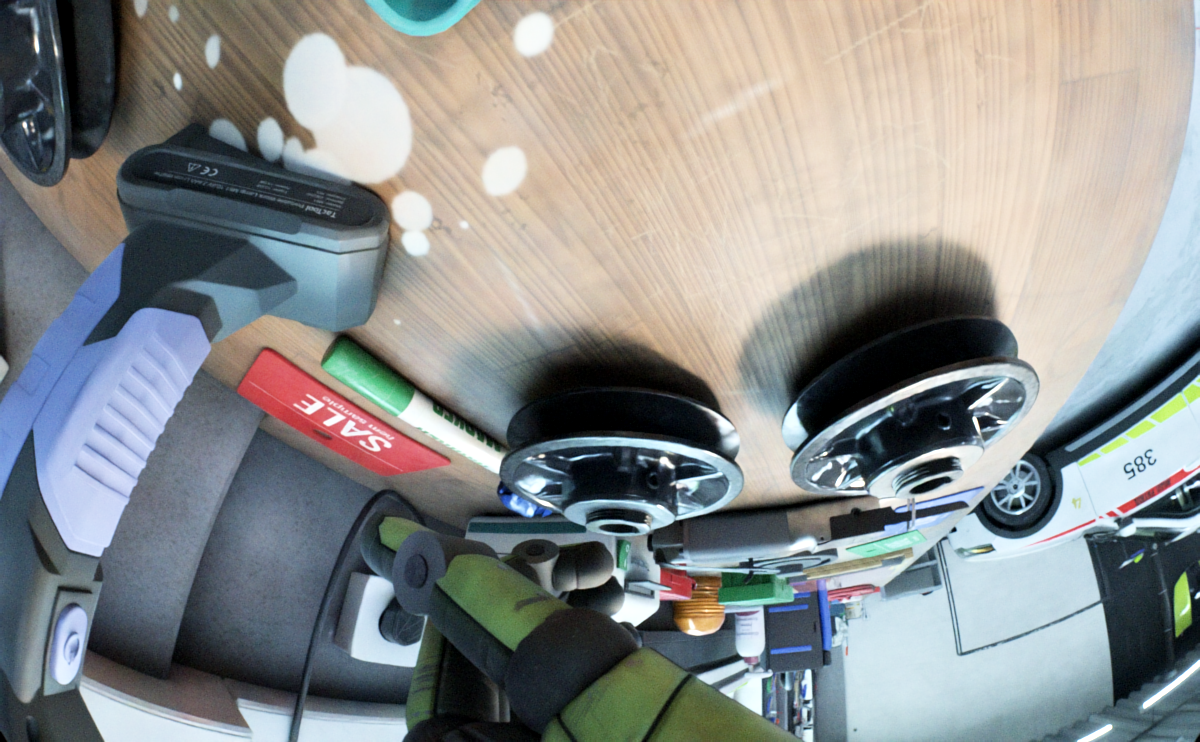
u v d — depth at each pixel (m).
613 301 0.137
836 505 0.279
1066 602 2.625
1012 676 2.585
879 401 0.112
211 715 0.108
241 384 0.214
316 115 0.086
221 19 0.058
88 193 0.092
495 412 0.205
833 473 0.170
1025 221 0.087
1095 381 1.545
